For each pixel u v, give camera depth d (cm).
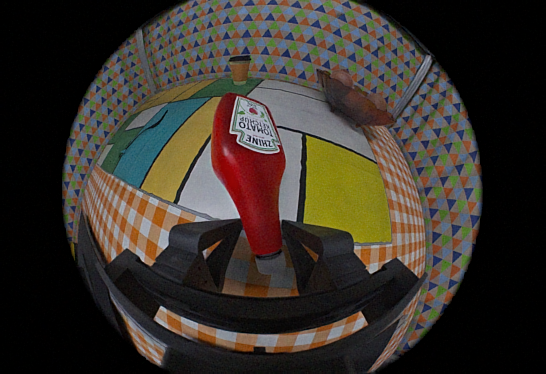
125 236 8.4
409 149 26.6
